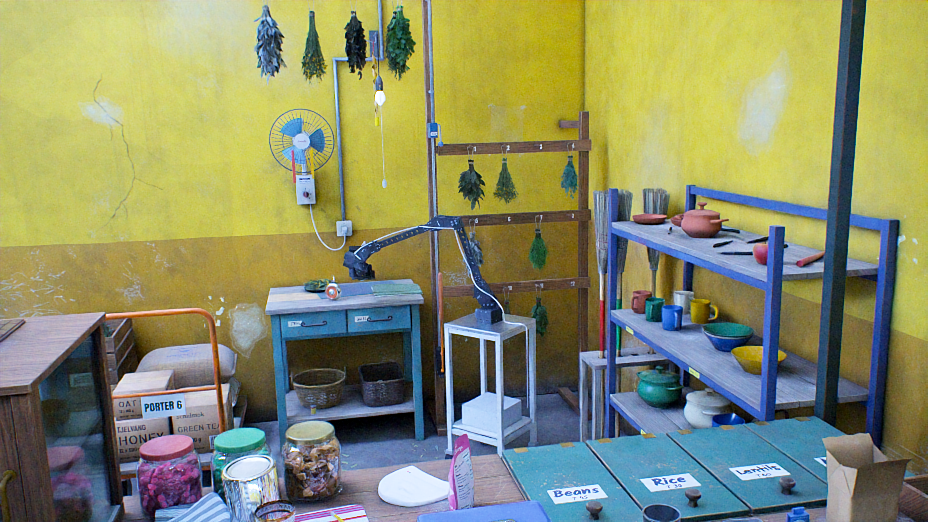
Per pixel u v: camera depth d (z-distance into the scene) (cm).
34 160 400.4
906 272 214.2
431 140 397.4
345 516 163.8
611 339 333.1
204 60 408.1
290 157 405.8
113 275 418.6
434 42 430.5
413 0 424.1
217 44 407.9
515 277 465.7
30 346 137.3
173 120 410.4
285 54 415.7
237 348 439.4
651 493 168.5
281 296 414.2
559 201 462.6
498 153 406.5
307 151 401.5
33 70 392.7
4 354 132.9
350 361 454.3
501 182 403.0
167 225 419.5
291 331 391.8
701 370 254.0
